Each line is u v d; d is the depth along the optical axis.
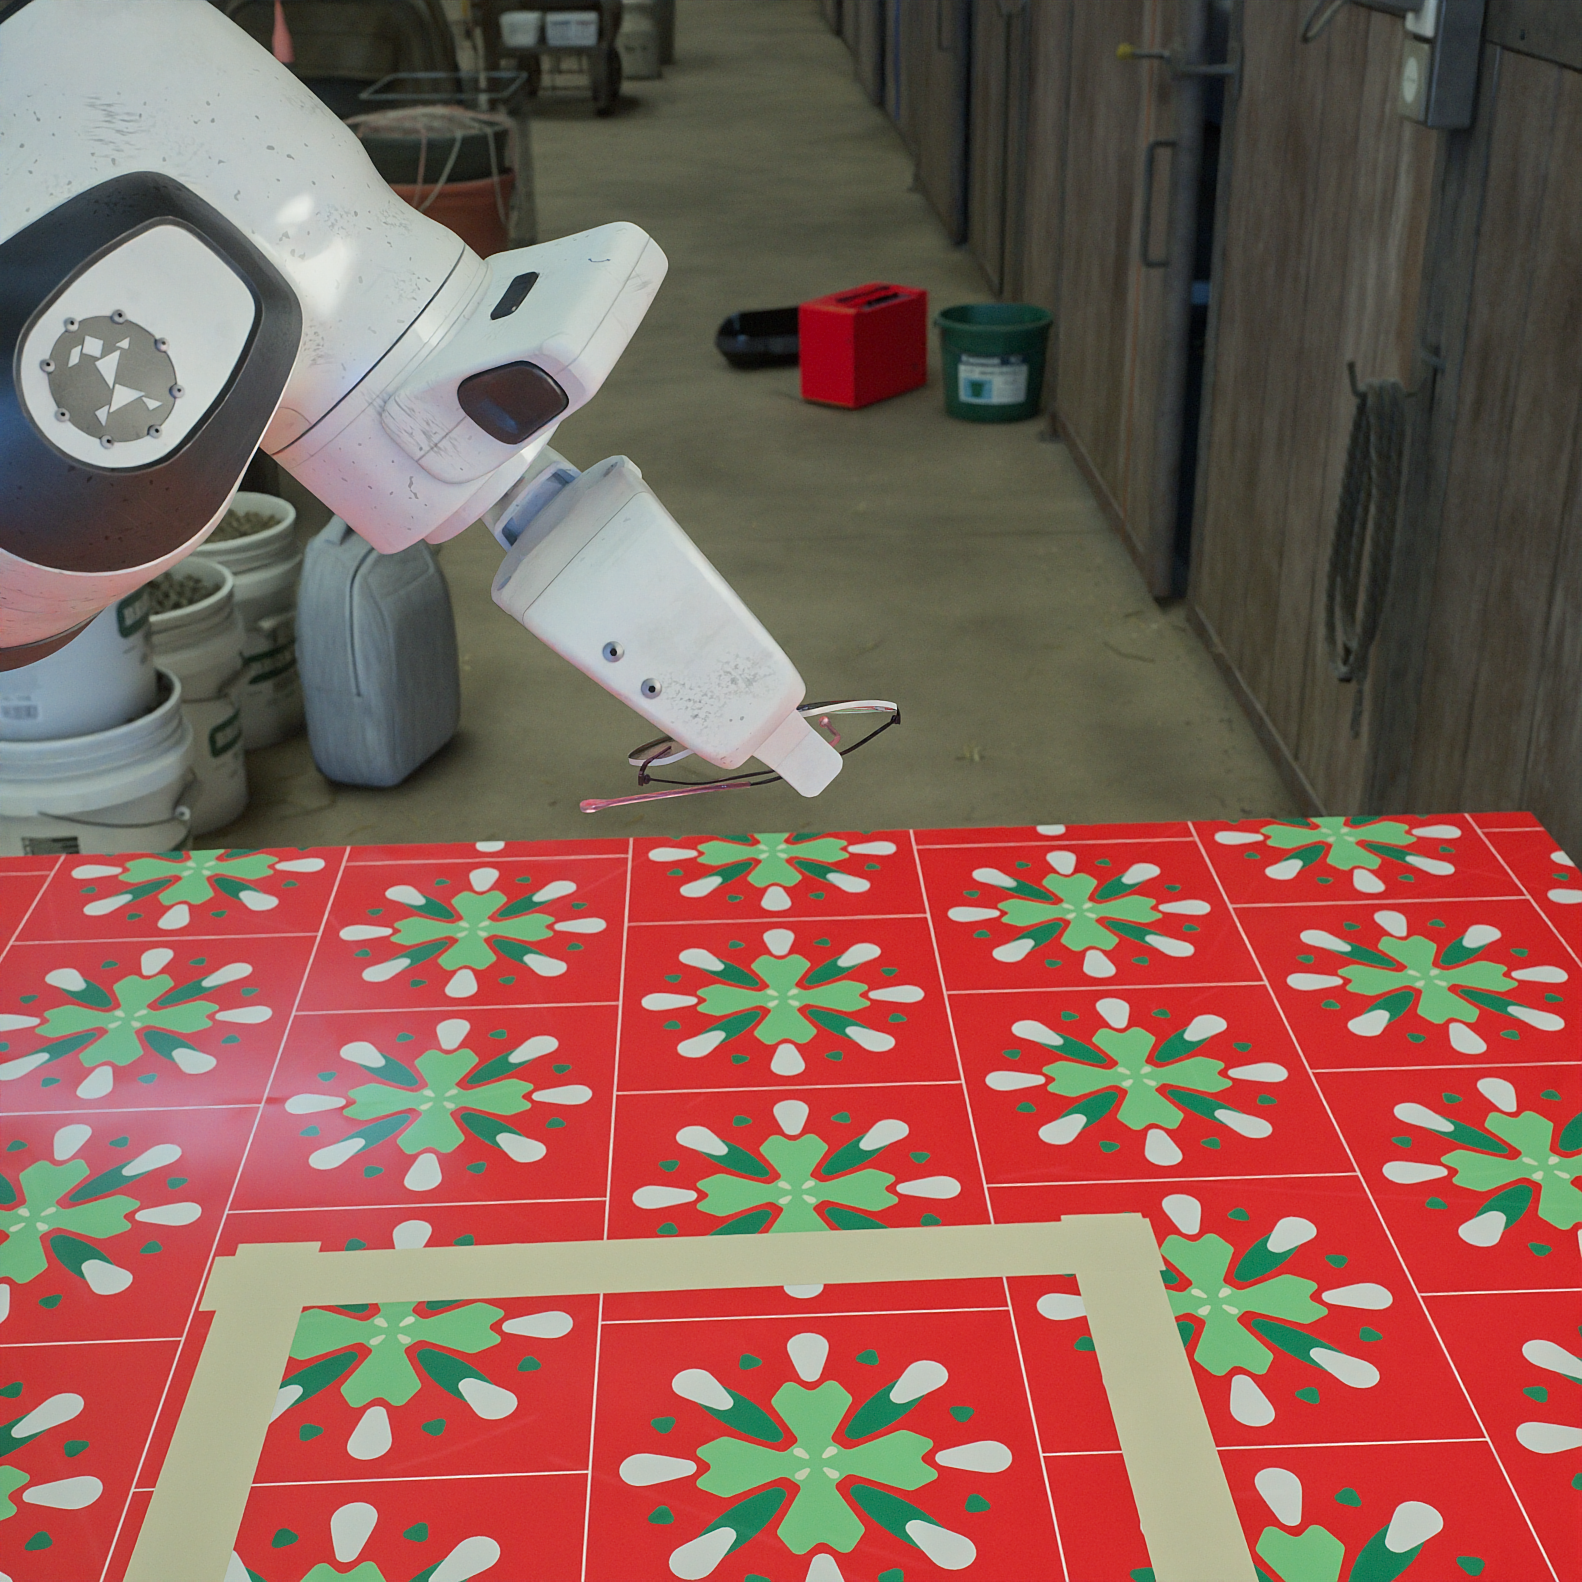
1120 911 1.252
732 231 7.725
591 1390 0.880
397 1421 0.865
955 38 7.071
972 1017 1.145
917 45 8.293
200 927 1.251
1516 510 2.342
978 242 7.054
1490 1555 0.792
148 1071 1.108
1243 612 3.580
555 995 1.173
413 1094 1.085
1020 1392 0.876
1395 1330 0.908
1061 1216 0.983
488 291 0.620
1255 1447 0.845
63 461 0.532
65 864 1.328
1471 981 1.173
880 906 1.262
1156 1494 0.822
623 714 3.632
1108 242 4.398
